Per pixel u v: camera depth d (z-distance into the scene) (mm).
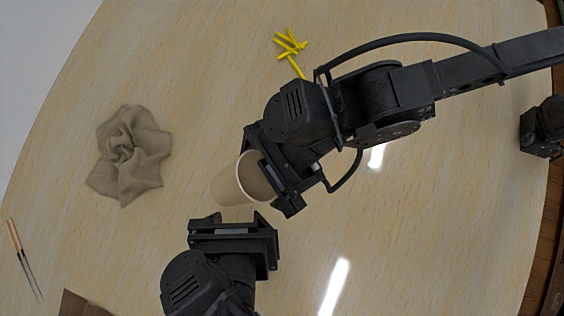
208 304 286
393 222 696
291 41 808
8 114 703
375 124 365
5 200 749
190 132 773
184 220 718
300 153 440
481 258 661
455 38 258
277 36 833
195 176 744
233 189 493
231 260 384
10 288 681
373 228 695
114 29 872
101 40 864
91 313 652
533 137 663
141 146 756
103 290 680
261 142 466
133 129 776
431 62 336
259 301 665
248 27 845
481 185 706
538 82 771
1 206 744
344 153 742
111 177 751
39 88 788
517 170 710
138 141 766
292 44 825
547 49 288
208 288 280
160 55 836
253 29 843
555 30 284
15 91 704
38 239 717
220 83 804
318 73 351
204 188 735
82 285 684
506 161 717
